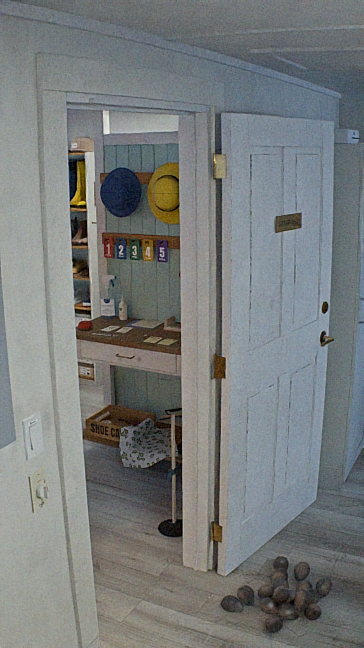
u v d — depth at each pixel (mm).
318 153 2875
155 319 3897
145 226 3778
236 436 2679
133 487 3677
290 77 3112
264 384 2808
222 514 2752
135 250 3796
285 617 2491
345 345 3331
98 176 3846
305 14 1584
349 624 2459
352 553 2956
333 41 1999
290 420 3046
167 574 2874
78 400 1807
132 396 4119
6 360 1369
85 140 4891
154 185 3523
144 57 1932
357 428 3696
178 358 3379
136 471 3865
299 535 3142
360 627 2433
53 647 1838
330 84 3473
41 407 1690
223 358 2567
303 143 2735
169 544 3114
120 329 3720
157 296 3852
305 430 3193
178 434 3851
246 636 2439
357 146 3050
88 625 1975
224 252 2459
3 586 1607
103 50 1739
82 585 1920
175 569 2910
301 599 2495
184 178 2472
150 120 4799
